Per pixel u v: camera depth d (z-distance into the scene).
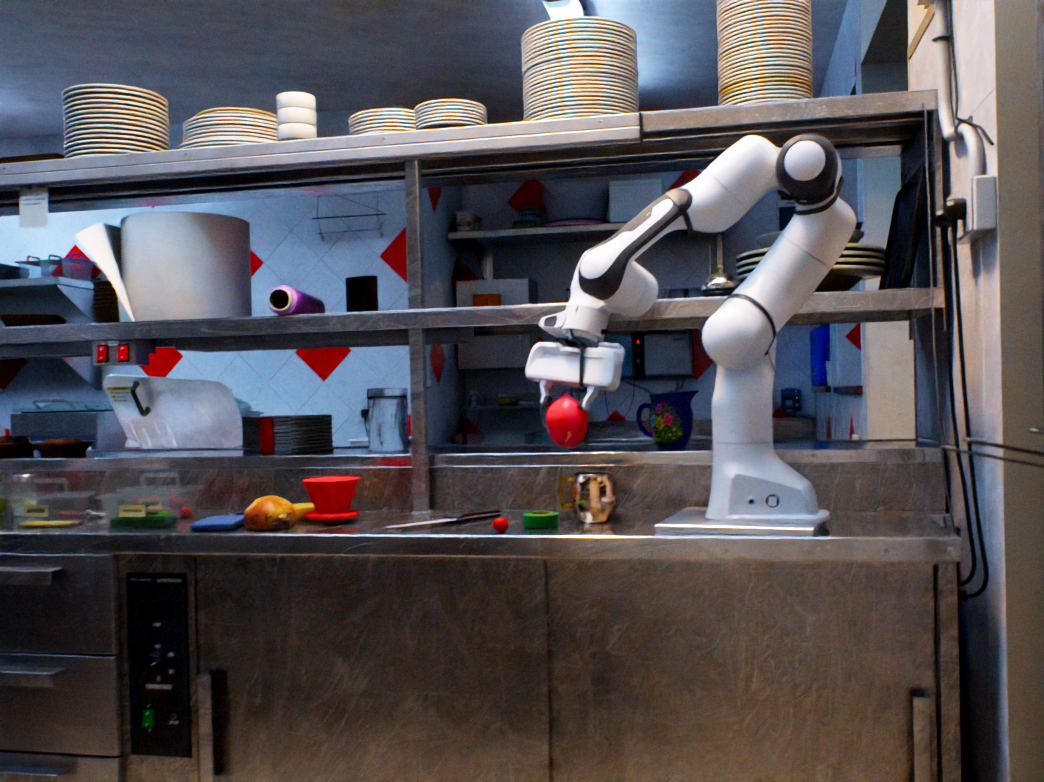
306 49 3.796
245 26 3.548
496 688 1.816
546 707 1.798
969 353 1.817
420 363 2.154
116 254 2.400
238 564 1.916
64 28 3.527
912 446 2.059
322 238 4.611
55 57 3.819
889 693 1.701
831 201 1.732
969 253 1.801
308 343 2.361
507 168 2.394
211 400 3.691
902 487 2.008
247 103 4.468
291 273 4.665
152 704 1.947
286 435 2.332
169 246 2.289
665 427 2.192
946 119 1.887
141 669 1.914
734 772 1.755
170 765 1.944
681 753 1.773
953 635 1.651
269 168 2.209
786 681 1.735
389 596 1.855
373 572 1.861
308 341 2.361
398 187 2.536
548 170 2.383
